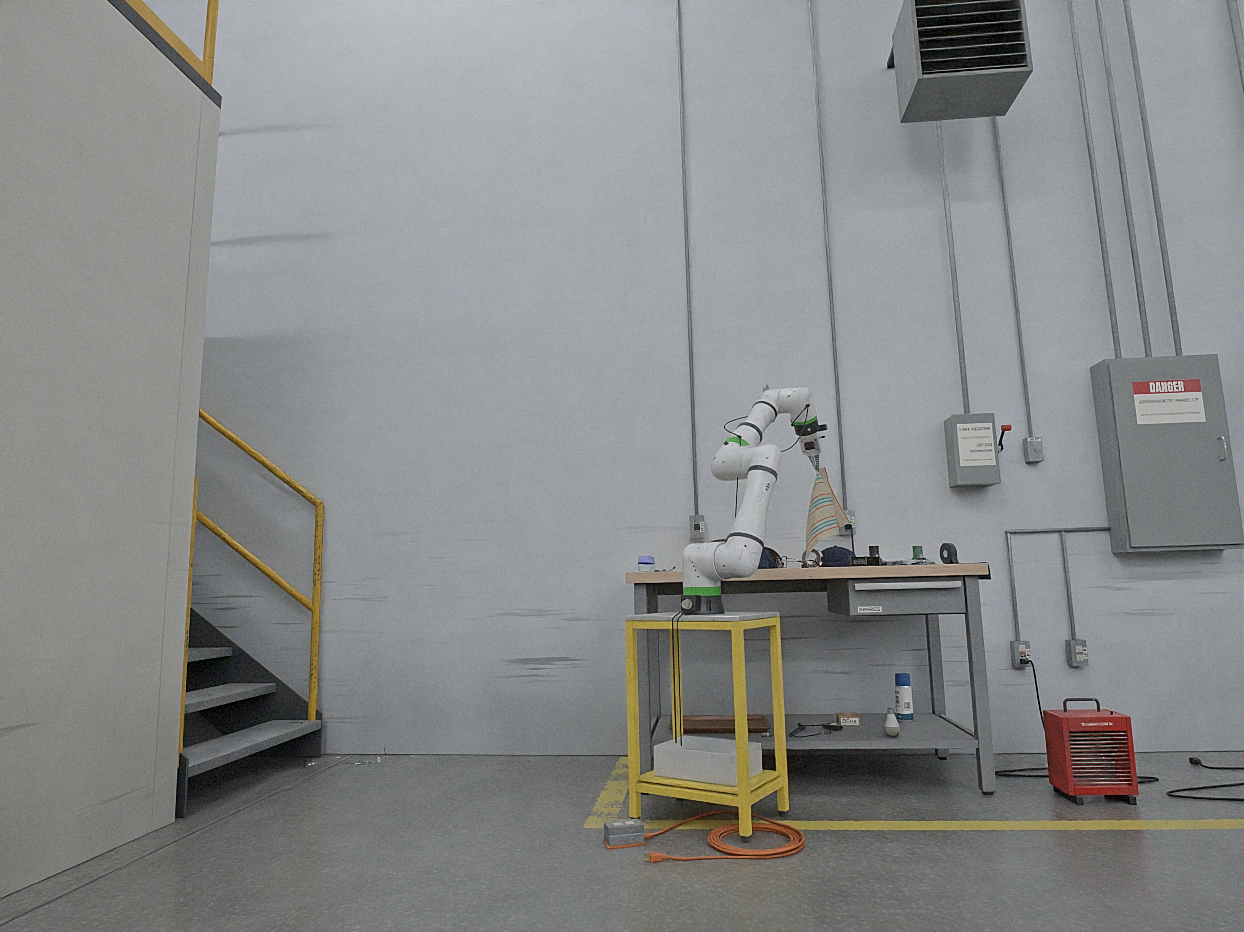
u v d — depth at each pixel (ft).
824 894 6.612
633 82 13.985
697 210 13.474
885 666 11.993
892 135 13.301
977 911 6.174
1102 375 11.948
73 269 7.885
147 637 8.743
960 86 11.521
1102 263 12.577
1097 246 12.628
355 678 12.865
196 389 9.779
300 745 12.528
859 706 11.944
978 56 11.301
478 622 12.786
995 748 11.640
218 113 10.417
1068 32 13.244
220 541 13.495
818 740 9.806
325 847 8.094
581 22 14.290
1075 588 11.863
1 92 7.091
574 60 14.183
